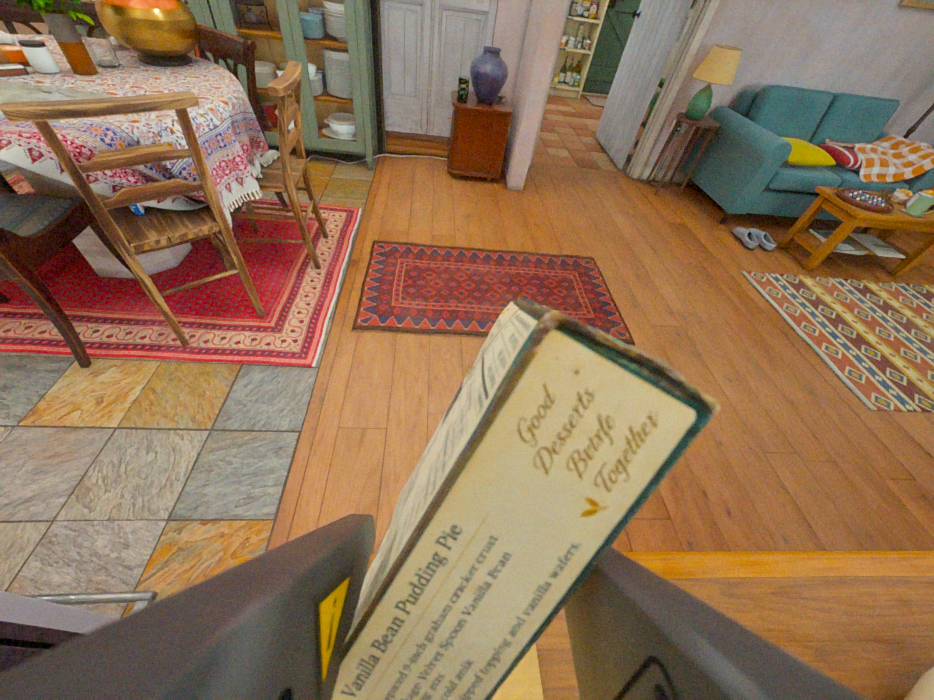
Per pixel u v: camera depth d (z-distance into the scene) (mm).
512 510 70
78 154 1076
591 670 71
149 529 1085
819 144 2923
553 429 67
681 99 2969
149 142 1174
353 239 2226
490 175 2930
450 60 2734
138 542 1060
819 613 308
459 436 79
